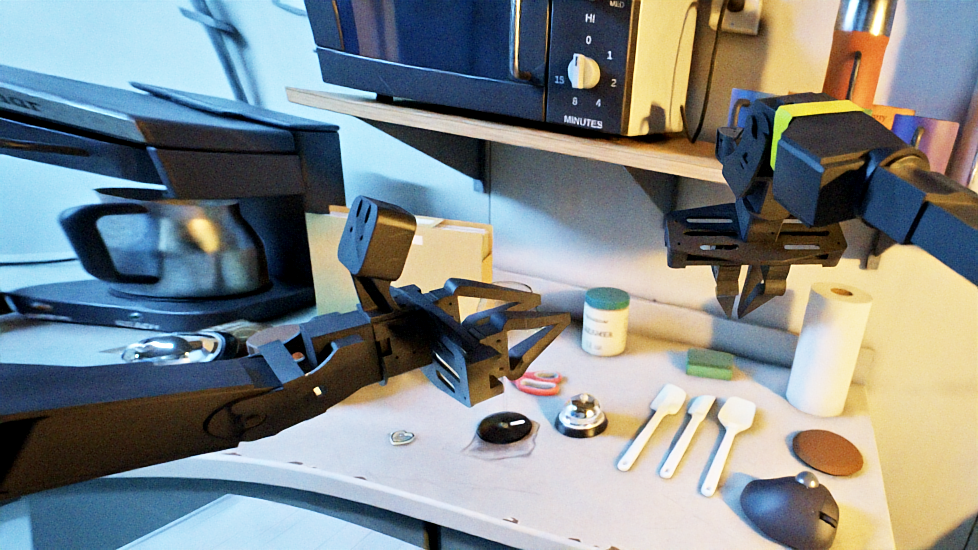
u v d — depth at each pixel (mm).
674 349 1162
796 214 297
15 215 1426
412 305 375
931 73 953
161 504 763
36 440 285
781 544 687
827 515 682
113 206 905
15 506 829
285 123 990
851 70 787
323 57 766
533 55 707
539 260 1225
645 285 1193
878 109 880
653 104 824
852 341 946
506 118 862
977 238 222
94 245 892
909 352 1123
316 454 713
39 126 945
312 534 587
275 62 1196
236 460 699
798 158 279
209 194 902
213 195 906
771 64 1000
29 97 846
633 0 663
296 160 1006
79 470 295
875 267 1067
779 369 1149
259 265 1025
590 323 1064
